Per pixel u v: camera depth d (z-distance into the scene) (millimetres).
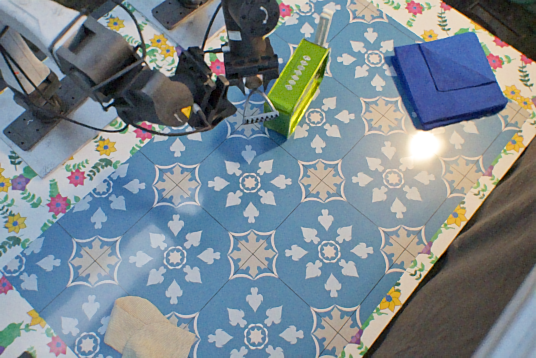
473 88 1058
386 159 1019
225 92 693
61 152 986
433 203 985
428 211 978
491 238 765
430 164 1018
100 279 902
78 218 945
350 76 1095
